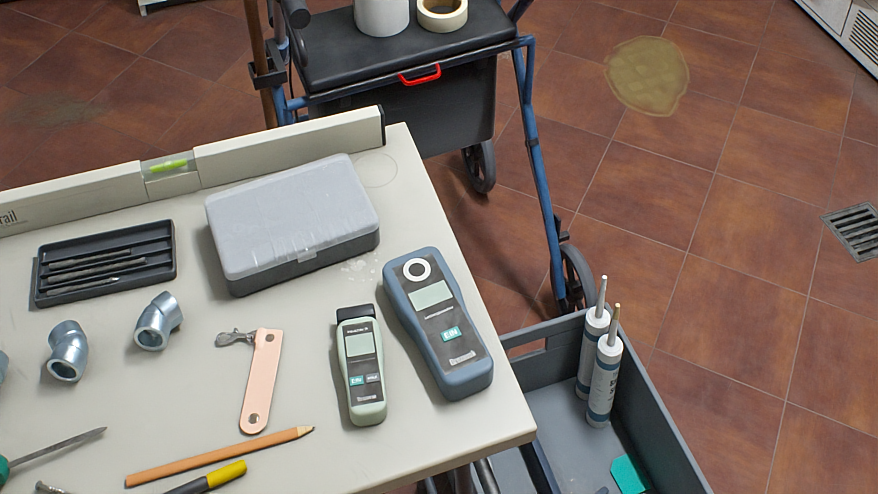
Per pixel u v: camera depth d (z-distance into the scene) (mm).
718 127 2476
